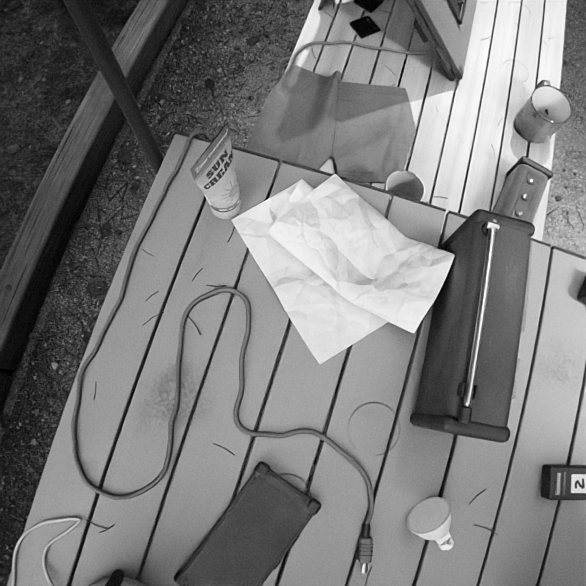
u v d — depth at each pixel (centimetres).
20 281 115.6
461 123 88.1
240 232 54.2
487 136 87.5
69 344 122.5
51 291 125.8
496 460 48.9
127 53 132.5
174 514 47.1
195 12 149.0
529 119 82.9
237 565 44.6
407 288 49.9
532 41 93.8
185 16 148.6
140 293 52.6
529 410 50.2
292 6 150.1
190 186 55.7
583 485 46.2
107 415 49.3
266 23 148.1
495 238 42.6
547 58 92.8
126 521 46.8
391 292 50.8
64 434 48.7
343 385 50.6
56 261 126.5
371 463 48.7
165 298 52.7
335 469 48.5
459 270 44.9
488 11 95.5
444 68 87.6
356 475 48.4
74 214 128.5
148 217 54.7
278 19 148.6
